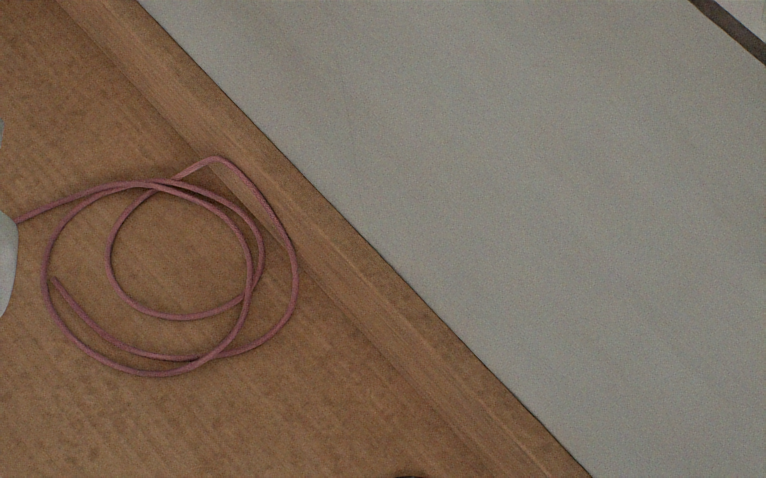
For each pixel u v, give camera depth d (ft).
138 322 3.807
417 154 3.271
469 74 2.956
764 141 2.393
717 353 2.775
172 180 3.970
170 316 3.799
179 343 3.778
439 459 3.623
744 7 2.194
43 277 3.856
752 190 2.474
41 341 3.787
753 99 2.365
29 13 4.271
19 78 4.166
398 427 3.663
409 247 3.515
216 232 3.927
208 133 3.905
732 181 2.502
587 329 3.085
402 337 3.608
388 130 3.318
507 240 3.157
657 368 2.956
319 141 3.605
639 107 2.595
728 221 2.561
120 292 3.833
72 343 3.783
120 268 3.881
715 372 2.810
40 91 4.144
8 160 4.041
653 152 2.627
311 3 3.303
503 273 3.237
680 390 2.931
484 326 3.422
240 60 3.720
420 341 3.544
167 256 3.895
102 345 3.779
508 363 3.421
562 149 2.837
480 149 3.062
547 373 3.305
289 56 3.508
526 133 2.904
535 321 3.233
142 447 3.649
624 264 2.866
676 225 2.680
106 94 4.136
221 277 3.864
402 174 3.367
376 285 3.608
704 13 2.268
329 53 3.352
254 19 3.552
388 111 3.276
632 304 2.912
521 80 2.829
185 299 3.836
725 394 2.820
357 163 3.509
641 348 2.965
